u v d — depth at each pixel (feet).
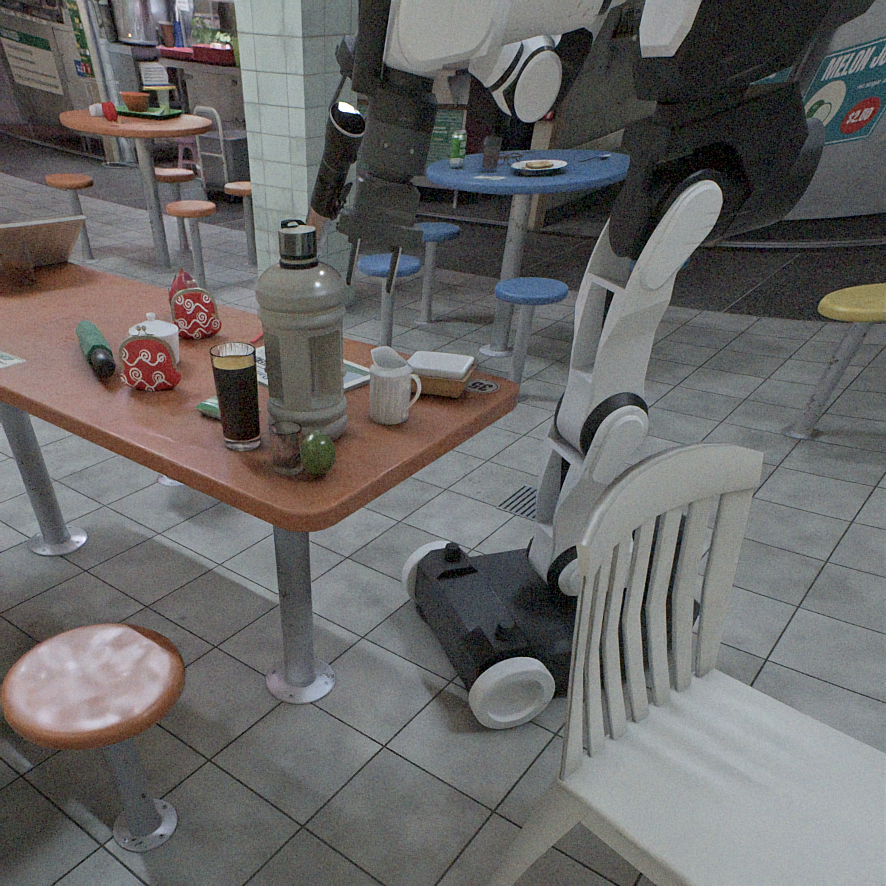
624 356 4.414
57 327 5.157
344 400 3.656
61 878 4.558
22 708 3.646
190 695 5.814
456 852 4.665
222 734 5.478
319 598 6.838
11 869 4.614
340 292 3.255
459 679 5.937
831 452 8.964
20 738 5.473
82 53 25.544
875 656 6.113
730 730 3.533
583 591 2.739
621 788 3.263
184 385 4.338
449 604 5.718
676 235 3.890
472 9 2.727
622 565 3.074
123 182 24.410
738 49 3.454
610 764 3.370
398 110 2.892
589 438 4.678
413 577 6.411
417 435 3.788
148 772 5.200
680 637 3.603
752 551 7.352
